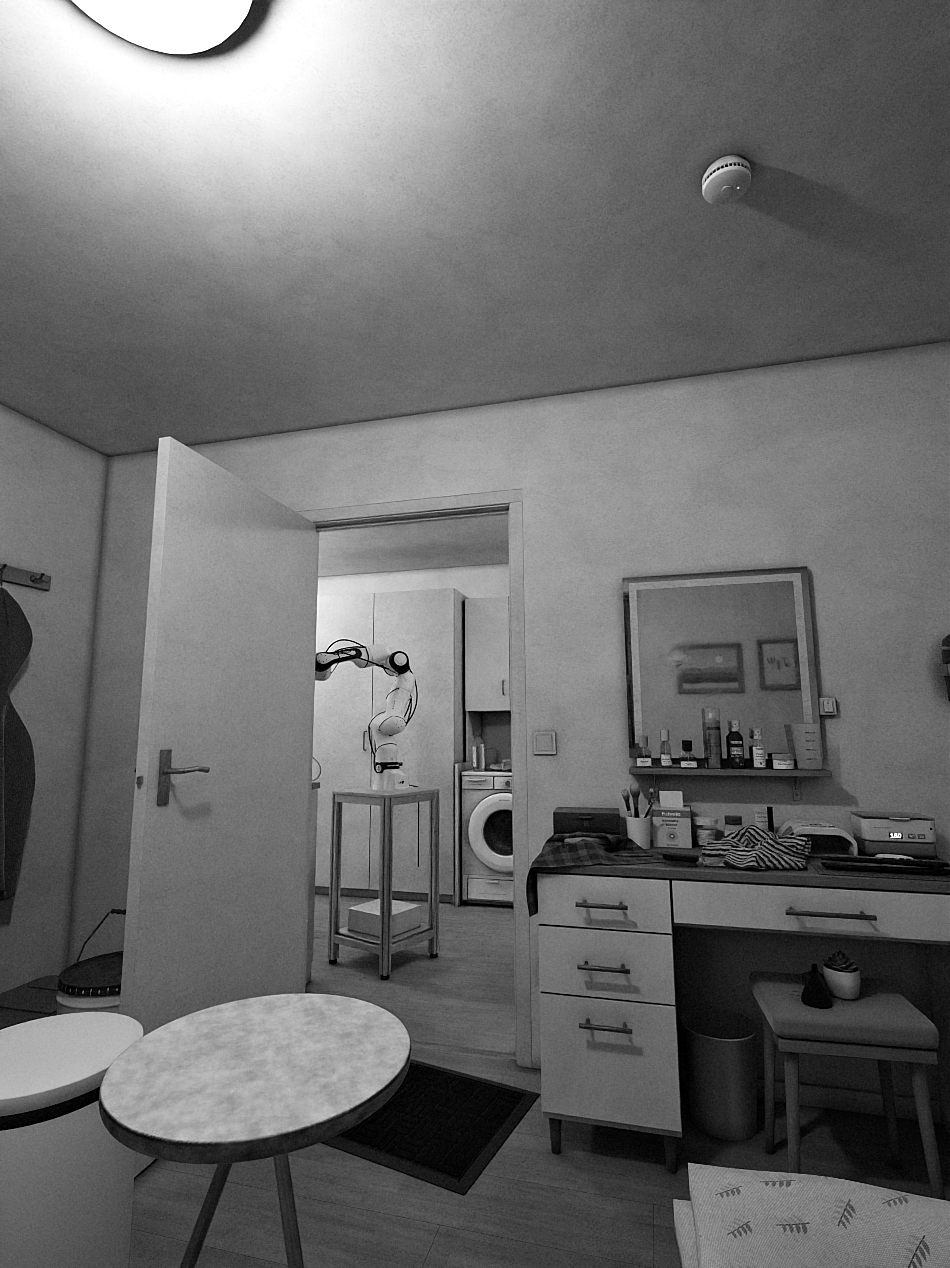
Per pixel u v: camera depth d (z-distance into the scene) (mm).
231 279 1848
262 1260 1402
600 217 1630
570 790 2283
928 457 2131
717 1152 1749
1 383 2395
